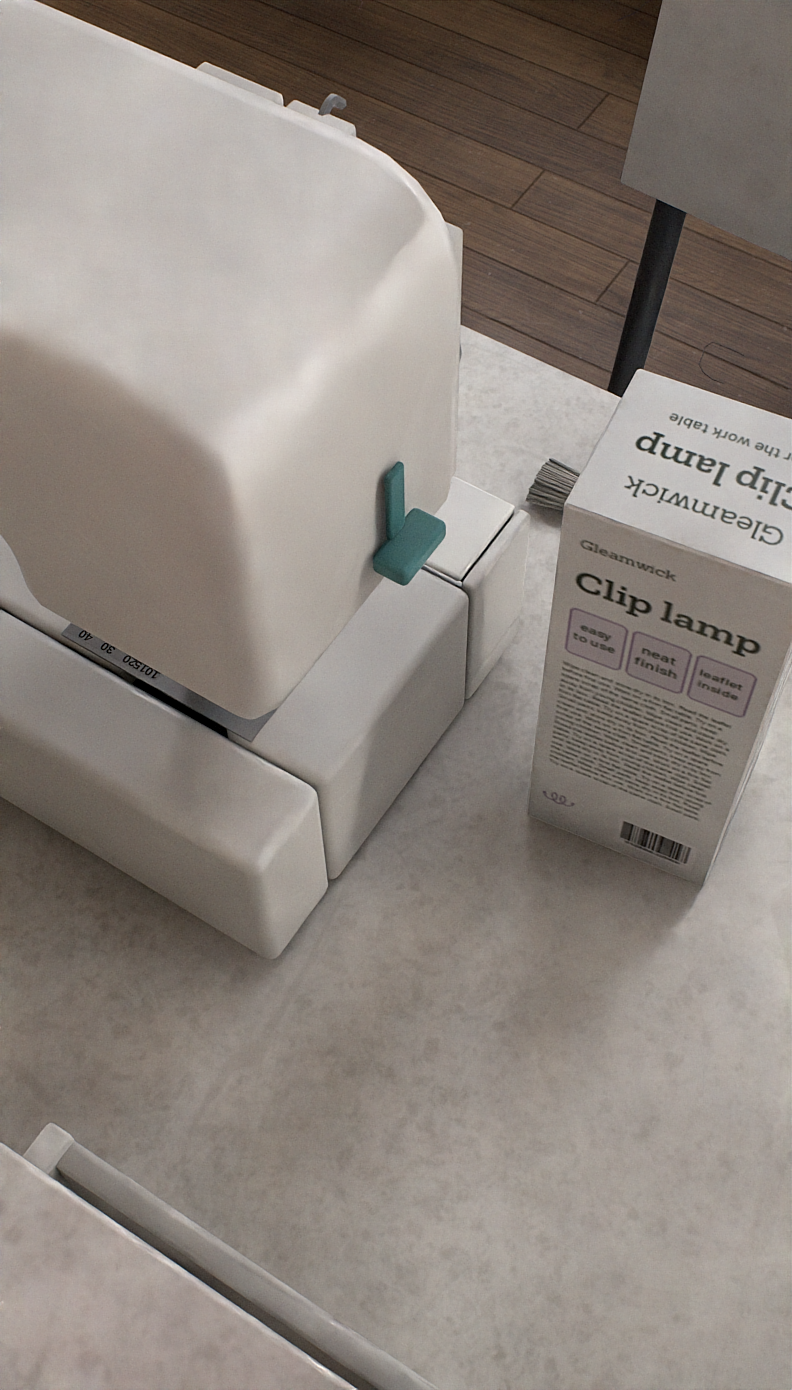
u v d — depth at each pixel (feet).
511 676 2.206
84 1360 1.087
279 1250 1.805
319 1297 1.779
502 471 2.396
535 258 6.048
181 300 1.279
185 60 6.666
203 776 1.797
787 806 2.098
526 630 2.246
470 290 5.961
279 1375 1.082
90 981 1.975
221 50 6.700
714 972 1.978
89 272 1.296
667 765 1.835
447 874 2.049
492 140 6.398
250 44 6.720
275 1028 1.942
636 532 1.518
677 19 2.830
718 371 5.744
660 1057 1.921
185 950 1.996
